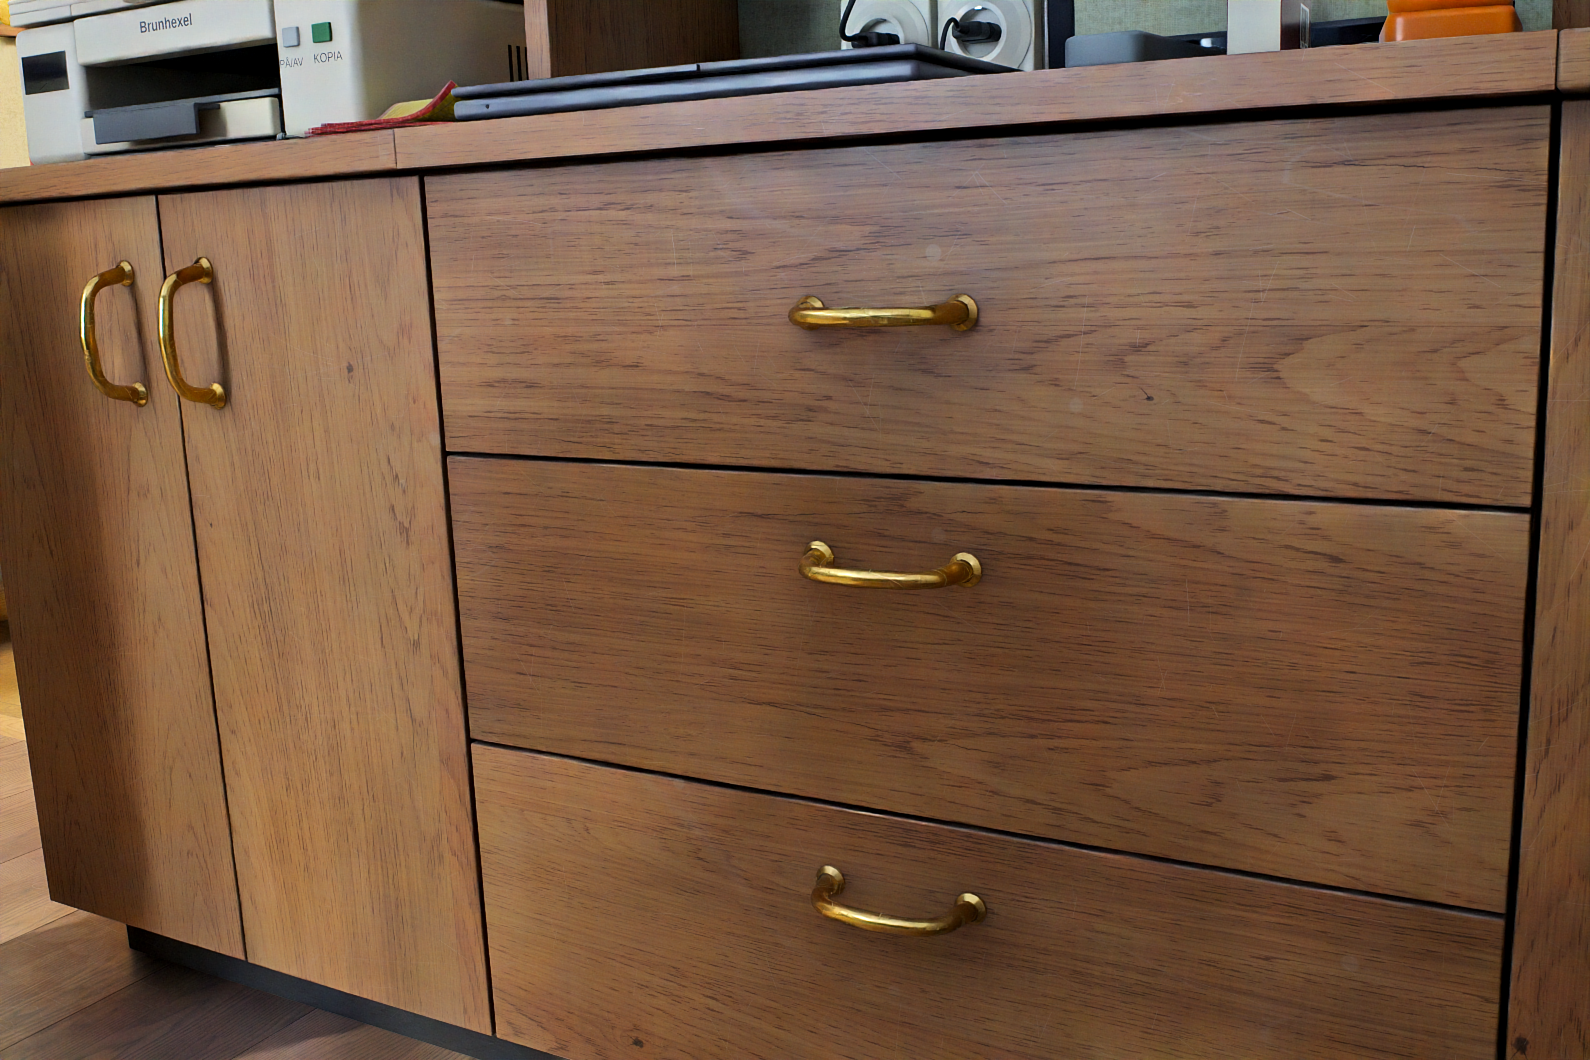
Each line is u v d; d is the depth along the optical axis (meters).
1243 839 0.811
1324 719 0.777
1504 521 0.717
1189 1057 0.850
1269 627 0.782
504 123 0.936
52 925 1.506
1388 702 0.759
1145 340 0.786
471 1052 1.237
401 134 0.979
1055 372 0.814
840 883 0.942
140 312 1.172
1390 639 0.753
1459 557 0.730
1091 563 0.824
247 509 1.152
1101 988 0.870
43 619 1.312
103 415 1.218
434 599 1.072
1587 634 0.708
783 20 1.314
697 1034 1.028
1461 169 0.697
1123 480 0.806
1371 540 0.749
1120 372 0.796
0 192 1.197
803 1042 0.984
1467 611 0.732
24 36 1.259
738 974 1.000
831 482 0.895
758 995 0.995
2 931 1.495
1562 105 0.672
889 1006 0.945
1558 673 0.717
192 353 1.151
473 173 0.984
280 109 1.141
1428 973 0.775
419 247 1.018
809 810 0.947
